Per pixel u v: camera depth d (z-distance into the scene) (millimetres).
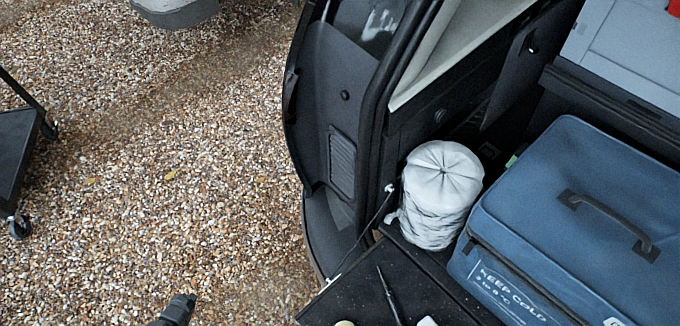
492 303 866
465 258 827
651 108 711
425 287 943
